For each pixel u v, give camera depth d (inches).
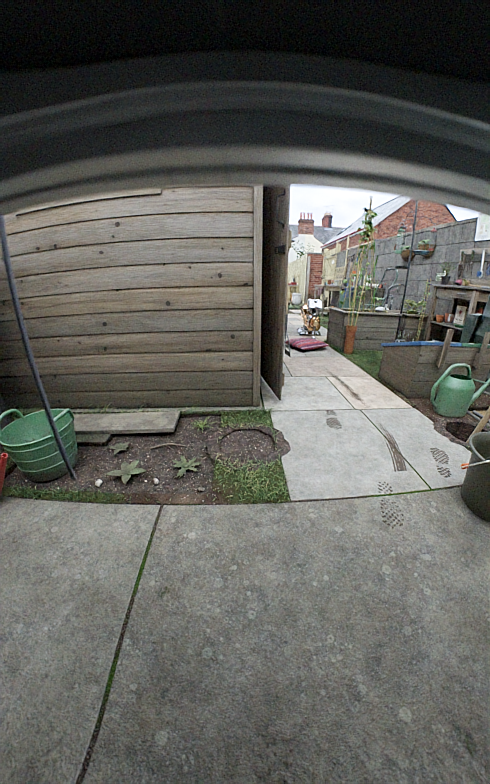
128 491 37.60
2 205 4.88
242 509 34.35
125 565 26.28
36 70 3.05
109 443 49.94
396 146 3.78
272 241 58.53
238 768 11.57
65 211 43.06
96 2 2.38
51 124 3.70
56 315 51.56
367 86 3.32
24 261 46.23
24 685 14.32
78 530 30.00
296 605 22.83
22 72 3.03
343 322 111.38
